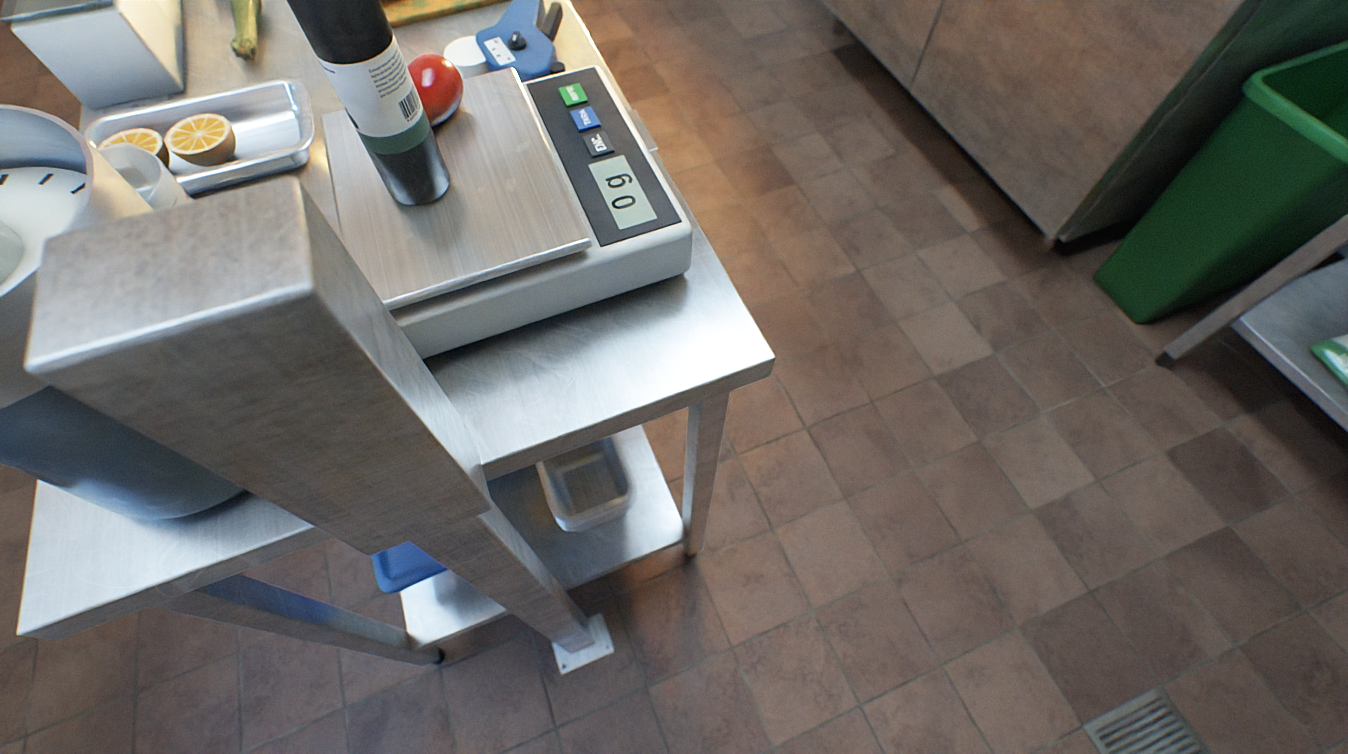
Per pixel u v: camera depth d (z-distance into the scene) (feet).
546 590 2.607
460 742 4.019
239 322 0.763
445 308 1.846
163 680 4.221
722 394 2.339
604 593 4.493
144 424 0.843
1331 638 4.332
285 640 4.338
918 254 6.115
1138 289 5.495
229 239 0.805
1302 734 4.040
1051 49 4.860
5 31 8.080
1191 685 4.178
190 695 4.169
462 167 2.032
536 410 1.959
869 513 4.787
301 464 1.065
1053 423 5.169
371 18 1.484
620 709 4.112
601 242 1.947
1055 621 4.380
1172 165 5.131
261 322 0.777
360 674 4.225
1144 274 5.392
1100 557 4.606
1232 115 4.381
